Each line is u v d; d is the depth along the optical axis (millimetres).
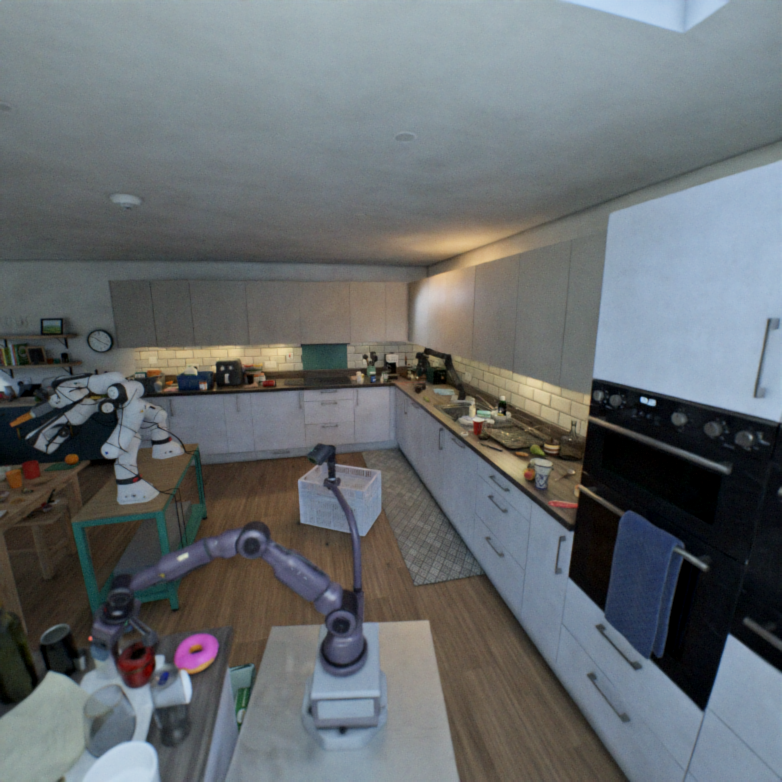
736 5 665
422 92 999
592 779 1335
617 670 1302
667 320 1075
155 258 4070
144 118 1109
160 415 2619
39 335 3954
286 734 902
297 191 1848
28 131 1153
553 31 762
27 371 4117
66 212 2129
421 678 1052
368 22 745
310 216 2345
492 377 3343
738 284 883
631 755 1238
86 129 1161
